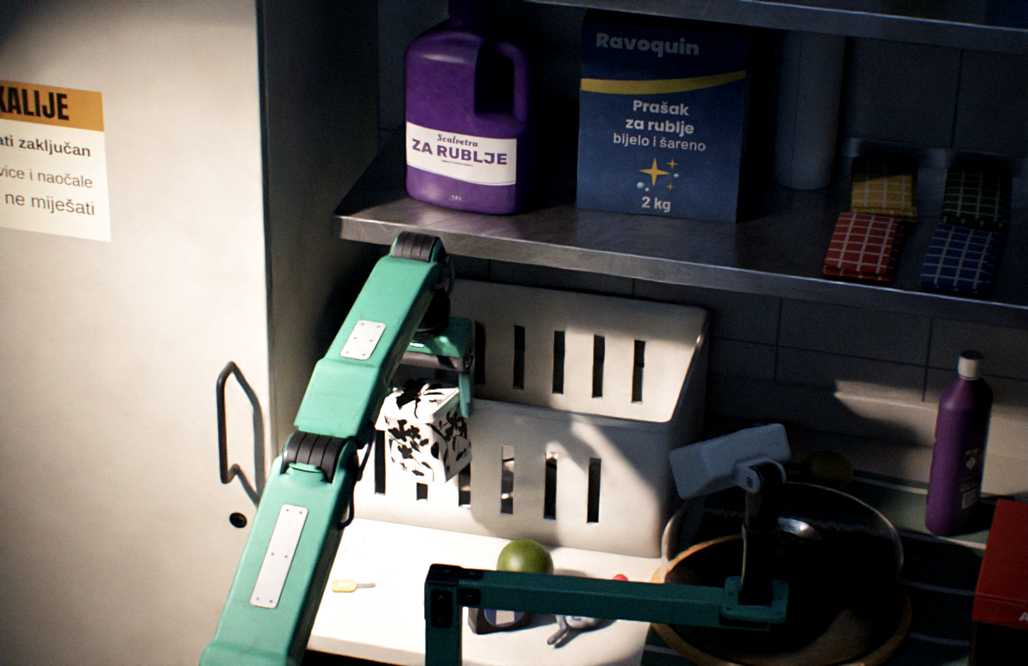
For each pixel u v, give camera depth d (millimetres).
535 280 3450
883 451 3379
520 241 3008
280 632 2548
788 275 2940
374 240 3059
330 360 2723
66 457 3221
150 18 2891
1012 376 3334
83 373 3152
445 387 3028
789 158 3135
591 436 3069
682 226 3049
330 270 3267
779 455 2280
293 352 3160
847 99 3209
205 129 2941
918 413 3372
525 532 3157
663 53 2970
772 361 3415
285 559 2588
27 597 3348
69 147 3000
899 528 3209
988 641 2822
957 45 2754
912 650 2973
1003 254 2998
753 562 2279
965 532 3203
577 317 3356
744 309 3388
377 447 3349
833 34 2785
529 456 3102
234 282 3031
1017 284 2929
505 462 3321
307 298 3186
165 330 3089
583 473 3097
